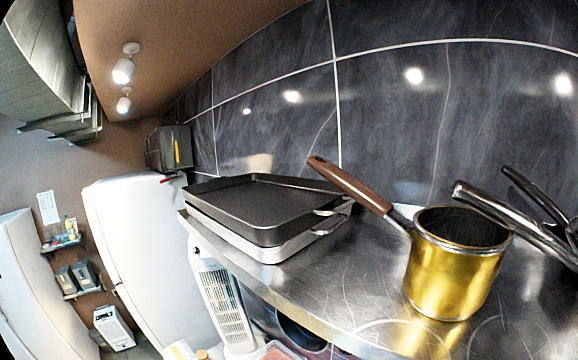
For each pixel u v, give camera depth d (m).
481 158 0.227
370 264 0.217
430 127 0.278
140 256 0.879
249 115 0.600
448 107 0.249
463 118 0.236
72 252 0.963
